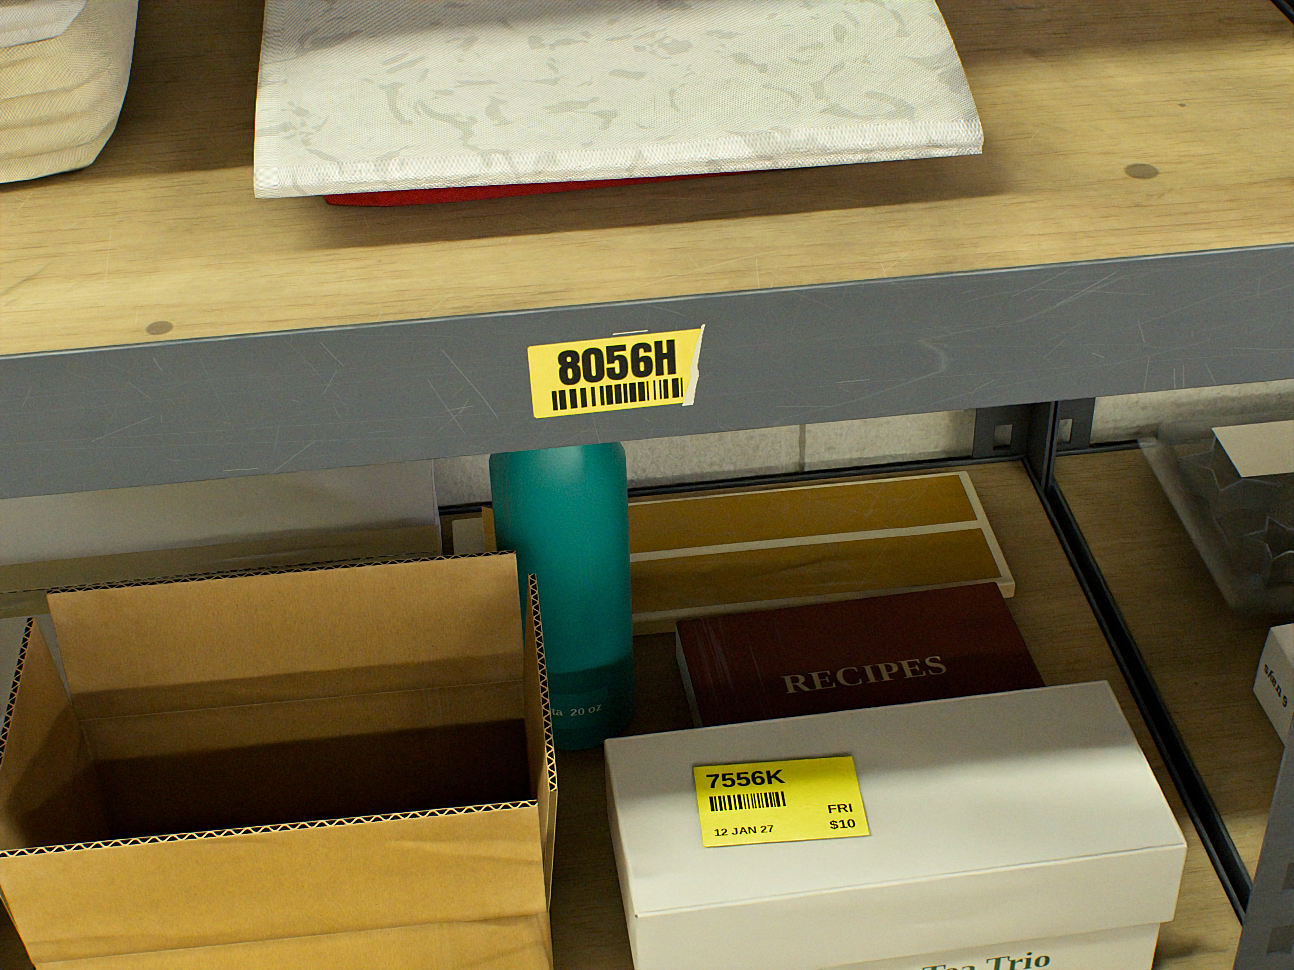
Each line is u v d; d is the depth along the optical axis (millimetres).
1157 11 827
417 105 690
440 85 701
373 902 854
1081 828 899
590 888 1001
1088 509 1241
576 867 1012
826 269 666
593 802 1048
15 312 656
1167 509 1239
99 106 726
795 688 1075
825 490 1243
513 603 971
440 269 672
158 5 859
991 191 706
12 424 646
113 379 641
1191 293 674
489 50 721
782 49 707
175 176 731
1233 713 1090
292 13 765
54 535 1140
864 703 1064
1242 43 800
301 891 843
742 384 673
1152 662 1125
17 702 890
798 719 961
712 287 658
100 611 948
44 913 834
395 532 1135
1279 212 689
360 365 649
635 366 662
